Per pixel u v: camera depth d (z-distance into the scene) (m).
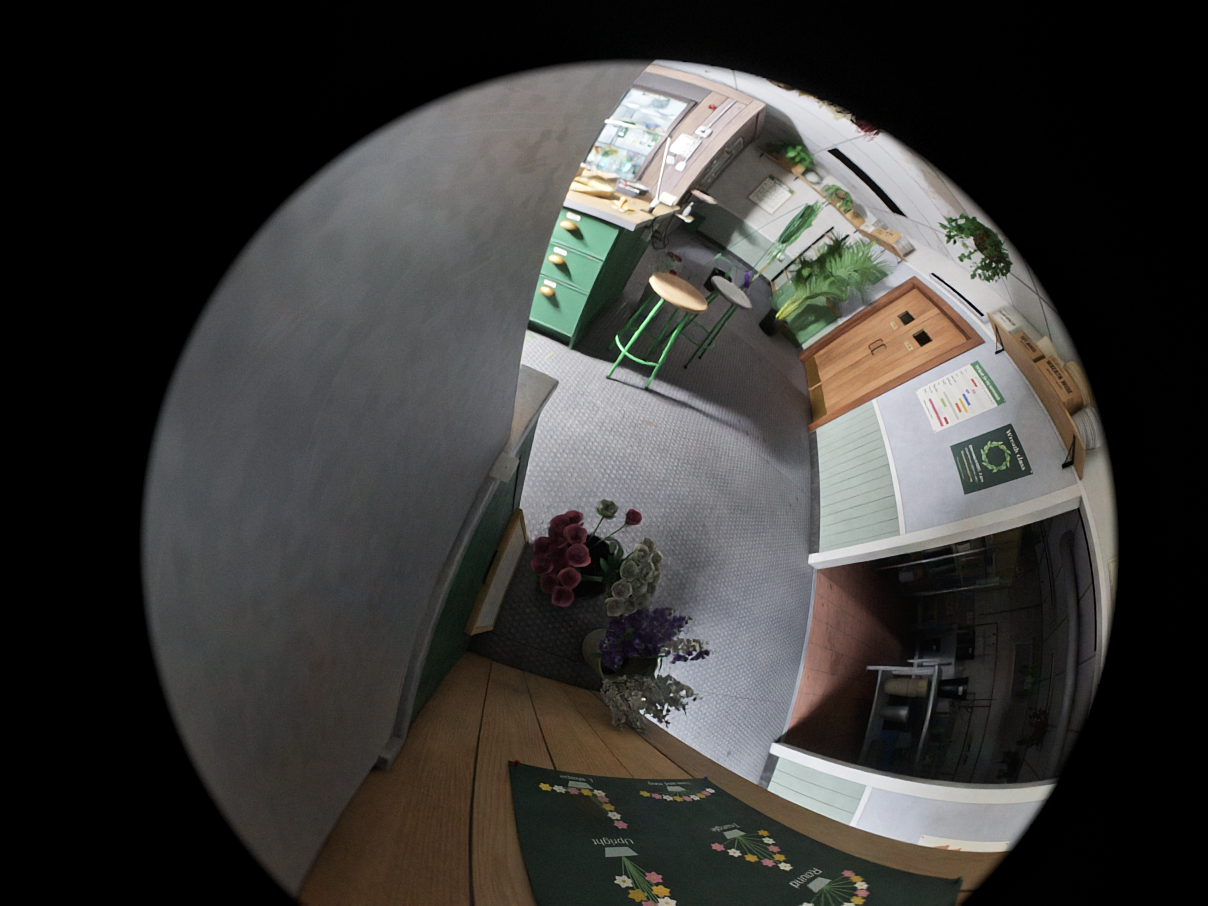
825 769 1.148
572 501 1.335
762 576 1.767
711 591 1.570
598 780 0.393
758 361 2.392
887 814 0.644
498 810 0.230
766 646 1.684
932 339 1.161
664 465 1.596
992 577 2.028
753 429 2.044
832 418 2.202
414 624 0.264
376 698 0.181
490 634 1.080
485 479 0.356
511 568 1.086
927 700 2.727
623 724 0.809
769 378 2.394
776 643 1.729
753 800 0.396
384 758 0.191
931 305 1.069
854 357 2.128
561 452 1.356
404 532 0.172
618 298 1.776
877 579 2.704
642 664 1.079
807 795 1.135
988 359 0.620
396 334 0.071
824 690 1.915
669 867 0.191
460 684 0.619
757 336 2.571
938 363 1.093
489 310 0.128
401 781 0.189
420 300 0.070
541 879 0.137
